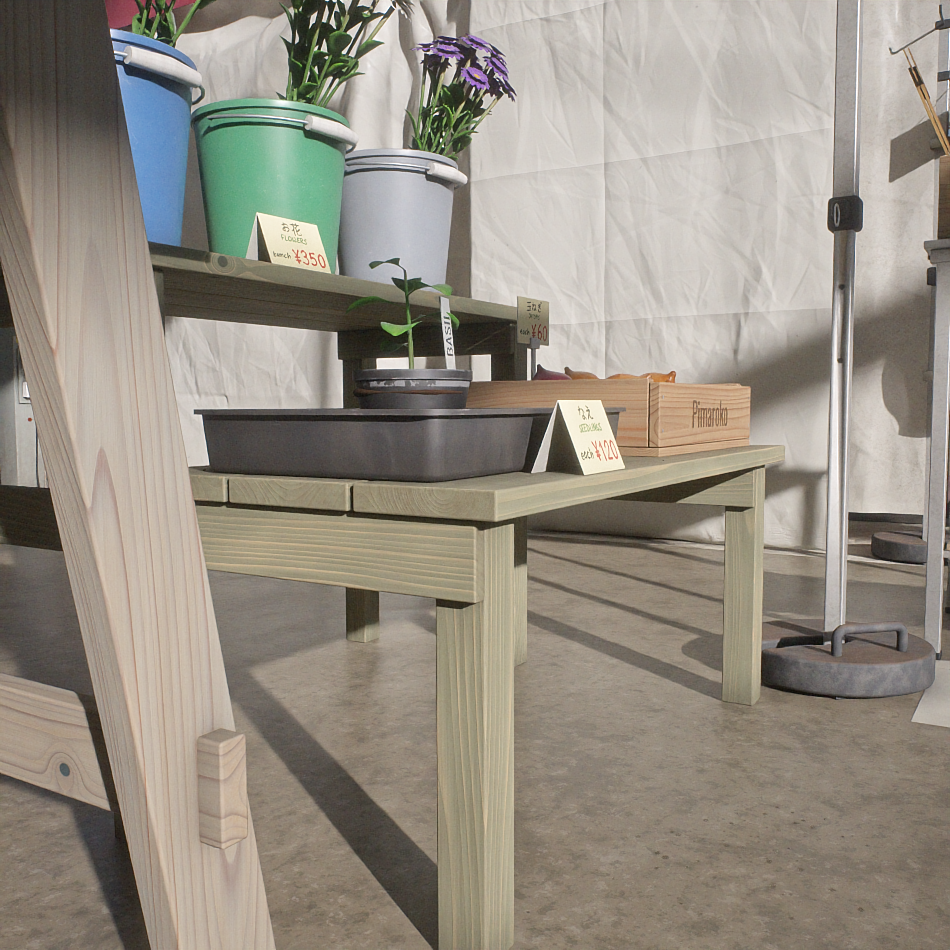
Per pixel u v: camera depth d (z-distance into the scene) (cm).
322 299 104.7
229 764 46.7
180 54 90.8
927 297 228.1
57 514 42.5
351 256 130.4
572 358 272.4
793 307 238.0
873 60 228.9
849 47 125.5
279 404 348.9
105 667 43.7
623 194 260.0
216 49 344.0
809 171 233.6
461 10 287.2
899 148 228.3
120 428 42.5
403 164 125.4
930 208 226.2
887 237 231.4
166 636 45.2
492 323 134.3
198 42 345.8
